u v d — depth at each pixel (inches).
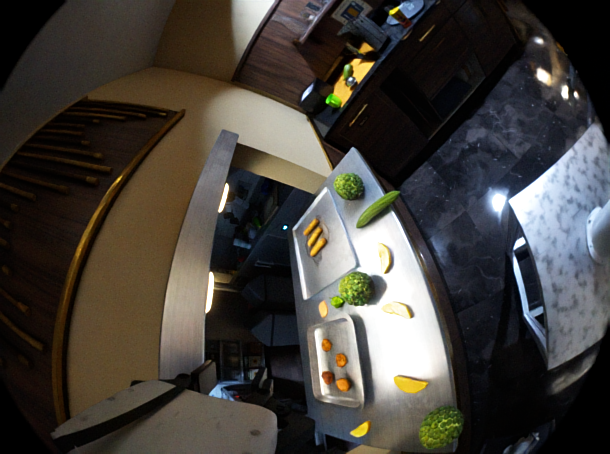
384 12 24.37
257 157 29.21
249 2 23.66
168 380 3.99
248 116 34.70
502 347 19.04
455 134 39.88
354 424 14.73
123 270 9.89
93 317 6.81
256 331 68.68
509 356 16.19
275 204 63.52
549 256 5.21
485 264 29.98
